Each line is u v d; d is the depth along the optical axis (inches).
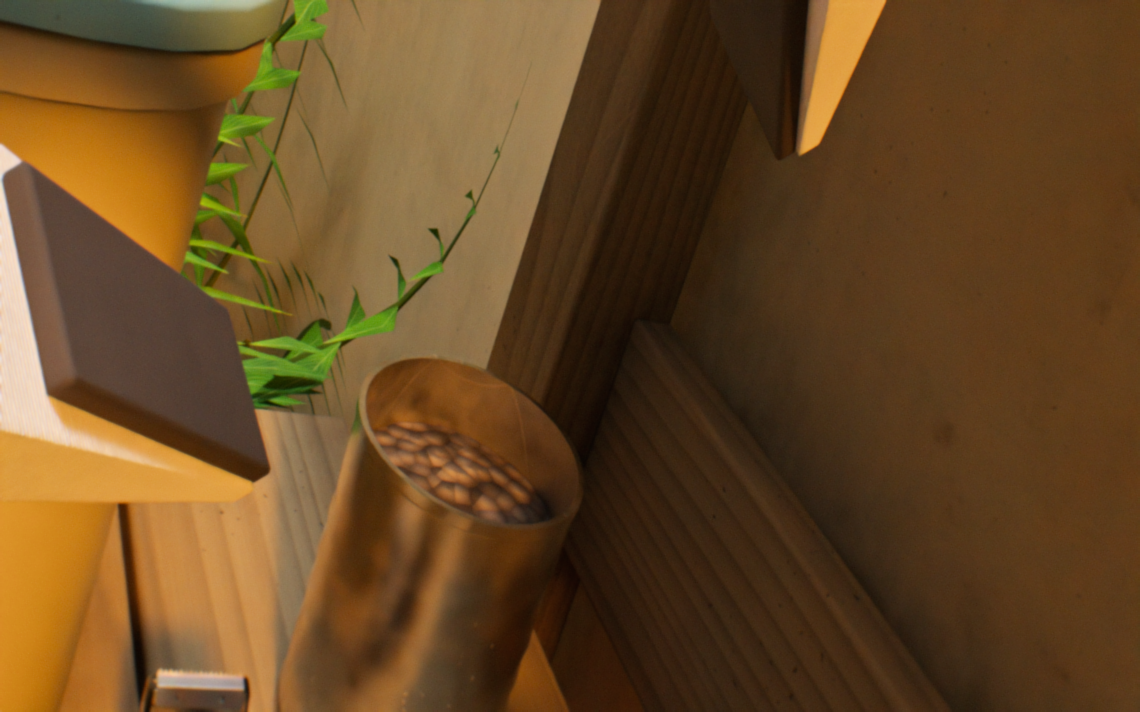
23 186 2.95
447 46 30.31
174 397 3.35
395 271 31.09
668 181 18.01
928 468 15.20
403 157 31.75
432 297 28.88
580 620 21.43
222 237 46.41
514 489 14.75
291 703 13.92
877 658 13.62
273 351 38.87
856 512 16.14
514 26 27.20
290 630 15.49
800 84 3.59
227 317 4.09
